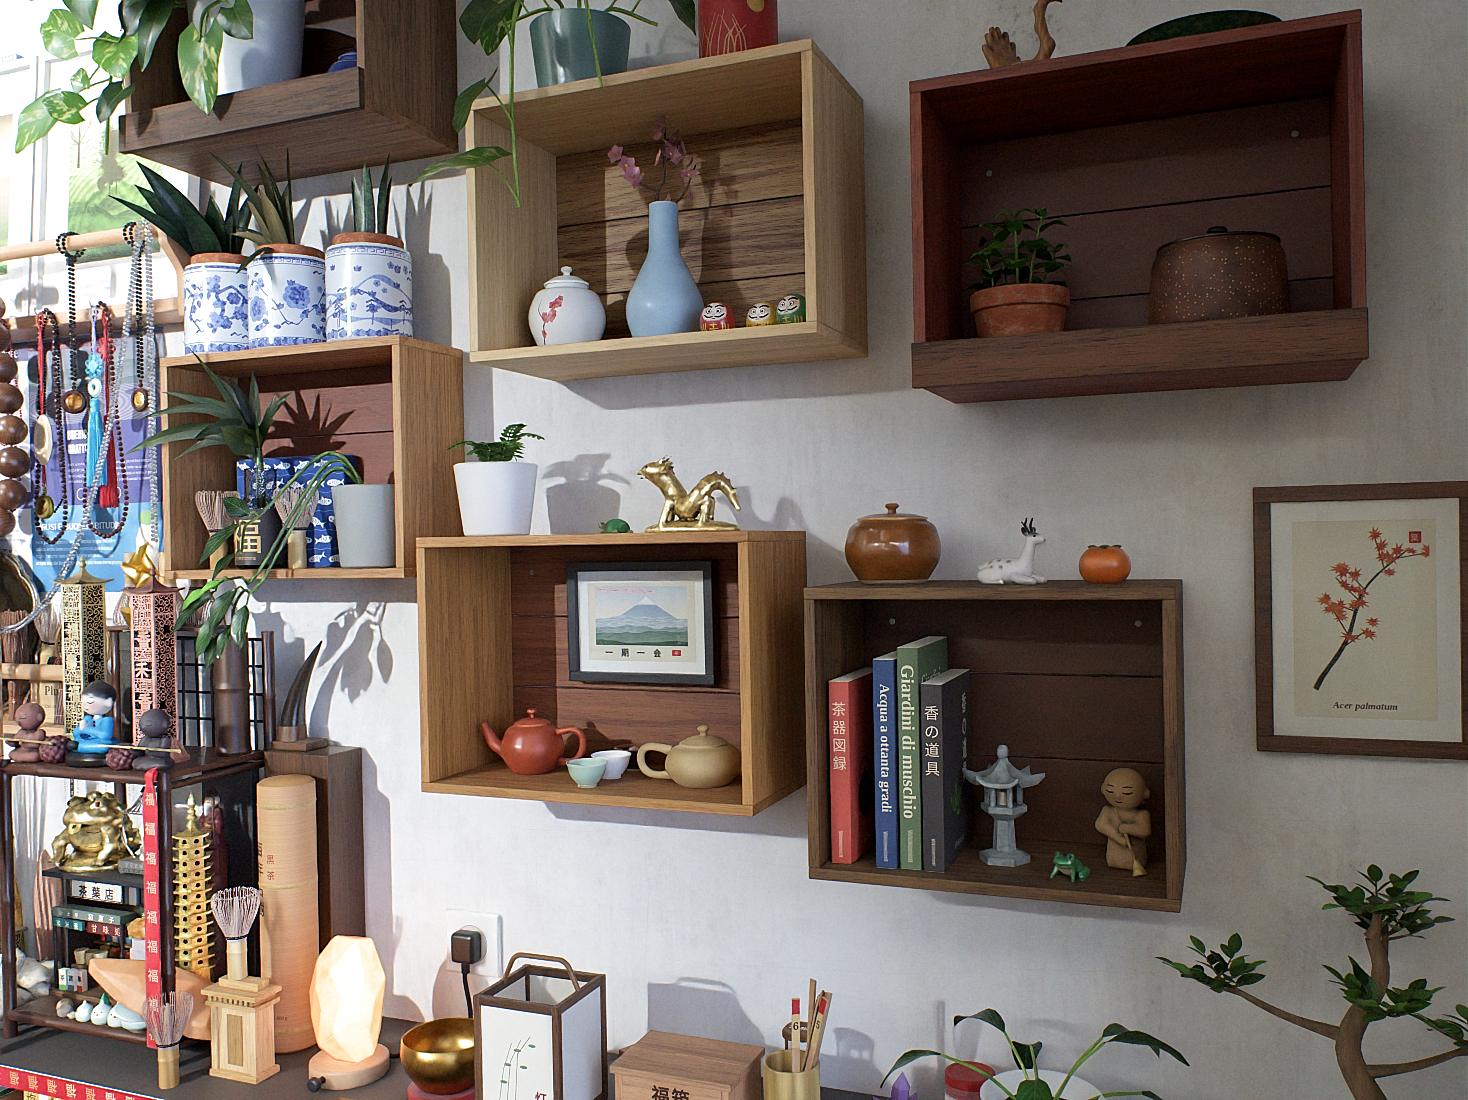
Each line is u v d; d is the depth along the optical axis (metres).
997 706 1.347
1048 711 1.326
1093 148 1.300
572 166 1.540
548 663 1.563
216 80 1.479
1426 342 1.192
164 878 1.510
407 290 1.576
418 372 1.525
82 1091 1.482
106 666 1.688
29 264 1.864
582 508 1.550
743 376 1.465
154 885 1.500
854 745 1.265
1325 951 1.233
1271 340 1.061
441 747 1.439
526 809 1.588
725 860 1.482
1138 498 1.296
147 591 1.577
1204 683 1.273
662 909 1.515
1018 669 1.338
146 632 1.588
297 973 1.559
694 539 1.284
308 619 1.720
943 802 1.211
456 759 1.467
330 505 1.654
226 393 1.613
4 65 1.905
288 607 1.733
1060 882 1.171
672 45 1.494
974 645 1.356
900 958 1.401
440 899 1.641
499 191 1.428
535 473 1.447
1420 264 1.193
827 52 1.419
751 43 1.322
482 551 1.524
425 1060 1.384
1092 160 1.301
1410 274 1.196
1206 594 1.271
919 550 1.254
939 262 1.251
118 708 1.788
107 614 1.867
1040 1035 1.342
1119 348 1.109
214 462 1.710
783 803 1.453
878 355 1.401
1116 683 1.299
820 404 1.428
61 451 1.899
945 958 1.381
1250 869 1.259
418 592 1.418
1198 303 1.124
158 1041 1.456
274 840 1.552
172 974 1.514
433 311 1.632
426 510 1.536
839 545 1.422
